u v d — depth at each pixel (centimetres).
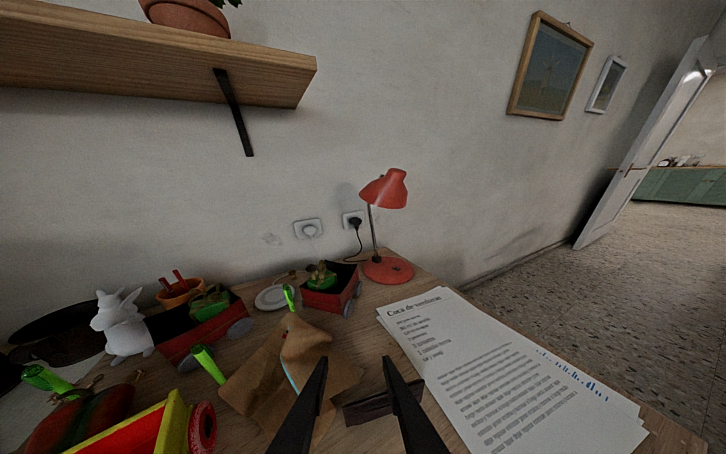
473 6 52.6
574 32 71.7
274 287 49.5
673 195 302.0
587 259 157.2
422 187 71.7
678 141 305.7
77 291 39.3
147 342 33.1
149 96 32.6
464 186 82.8
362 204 62.5
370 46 45.3
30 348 27.3
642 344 85.4
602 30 82.2
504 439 21.2
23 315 37.2
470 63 59.4
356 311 41.1
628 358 79.8
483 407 24.0
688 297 111.5
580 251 170.9
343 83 45.9
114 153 34.0
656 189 313.2
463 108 65.3
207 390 27.5
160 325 33.2
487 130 75.1
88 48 19.8
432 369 28.7
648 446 20.4
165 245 42.9
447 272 107.0
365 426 22.9
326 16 39.5
